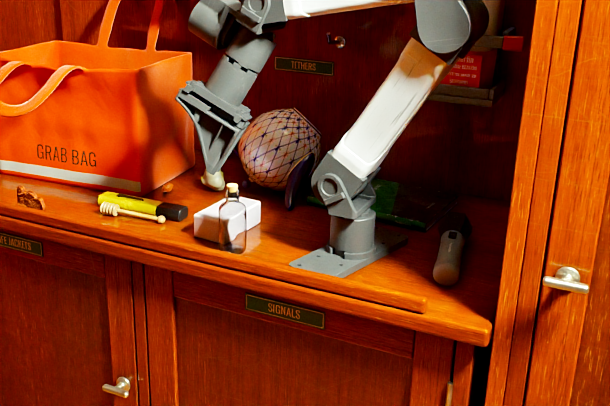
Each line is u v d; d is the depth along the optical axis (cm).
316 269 98.9
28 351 127.9
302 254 105.8
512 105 122.6
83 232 110.6
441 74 89.7
